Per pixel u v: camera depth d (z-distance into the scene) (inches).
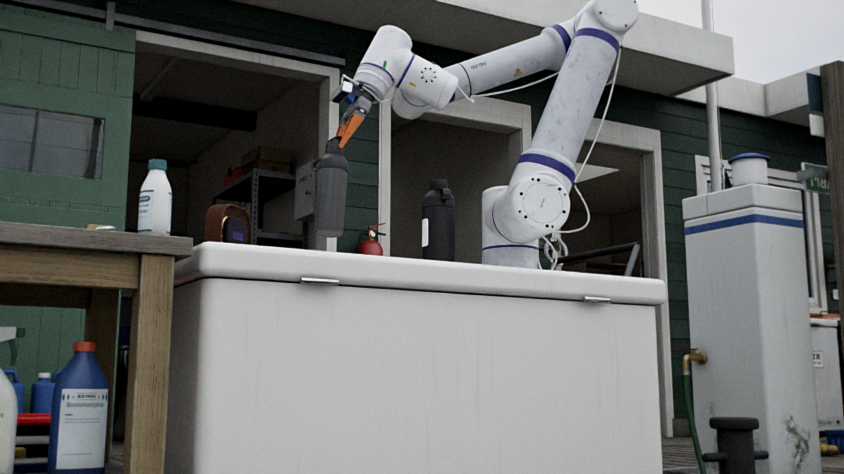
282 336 70.42
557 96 96.82
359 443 72.24
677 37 242.85
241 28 207.26
